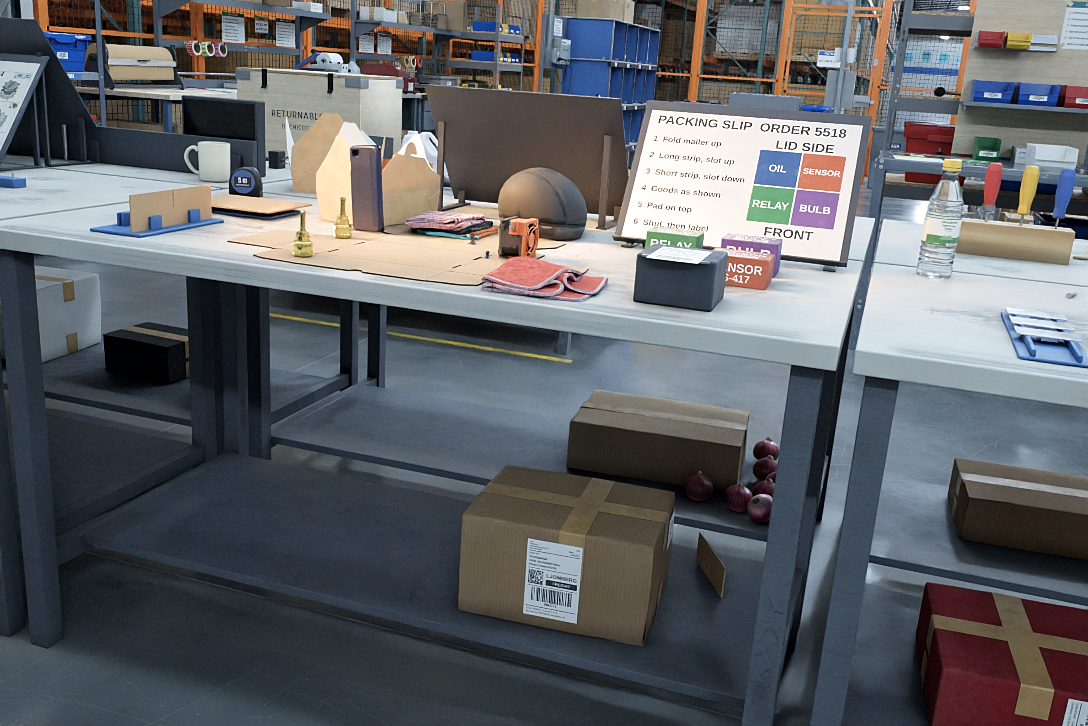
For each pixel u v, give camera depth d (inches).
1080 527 89.75
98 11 226.30
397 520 89.46
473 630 72.84
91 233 70.60
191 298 99.27
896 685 69.48
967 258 84.71
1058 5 191.79
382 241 74.20
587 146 87.68
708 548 82.74
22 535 78.69
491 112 88.14
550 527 71.81
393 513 90.79
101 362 128.02
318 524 87.72
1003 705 62.70
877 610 79.35
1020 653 65.43
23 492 77.50
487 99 87.17
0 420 77.97
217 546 82.68
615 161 87.98
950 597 72.19
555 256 73.37
